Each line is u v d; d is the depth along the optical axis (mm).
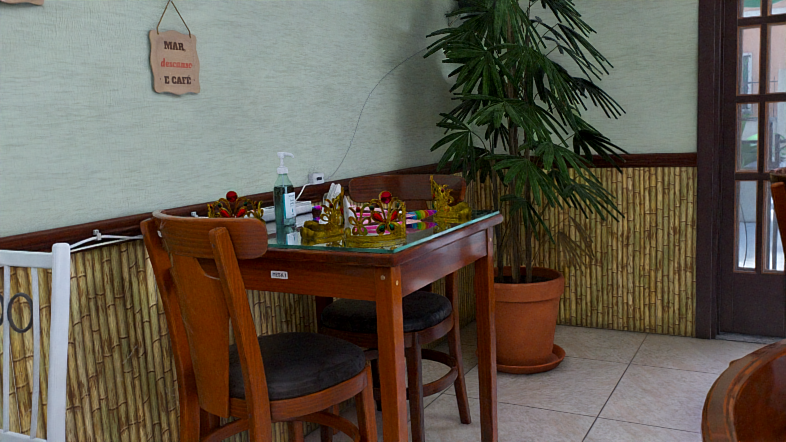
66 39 1631
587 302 3567
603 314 3536
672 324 3384
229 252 1516
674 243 3328
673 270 3347
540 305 2940
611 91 3371
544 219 3613
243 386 1653
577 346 3301
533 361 3006
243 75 2163
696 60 3177
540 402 2678
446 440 2399
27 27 1547
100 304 1725
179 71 1920
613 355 3155
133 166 1807
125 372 1795
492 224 2058
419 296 2349
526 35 2889
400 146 3053
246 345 1561
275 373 1684
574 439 2360
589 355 3171
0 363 1507
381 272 1597
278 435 2350
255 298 2231
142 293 1837
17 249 1516
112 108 1747
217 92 2067
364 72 2780
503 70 2773
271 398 1636
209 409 1703
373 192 2524
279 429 2354
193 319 1665
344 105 2660
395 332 1608
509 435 2413
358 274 1633
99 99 1713
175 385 1945
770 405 518
